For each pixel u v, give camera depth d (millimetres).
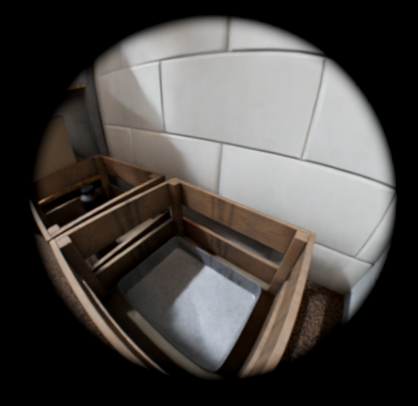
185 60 357
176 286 430
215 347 312
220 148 427
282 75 277
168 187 468
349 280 388
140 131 562
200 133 435
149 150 581
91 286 323
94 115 629
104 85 553
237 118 364
